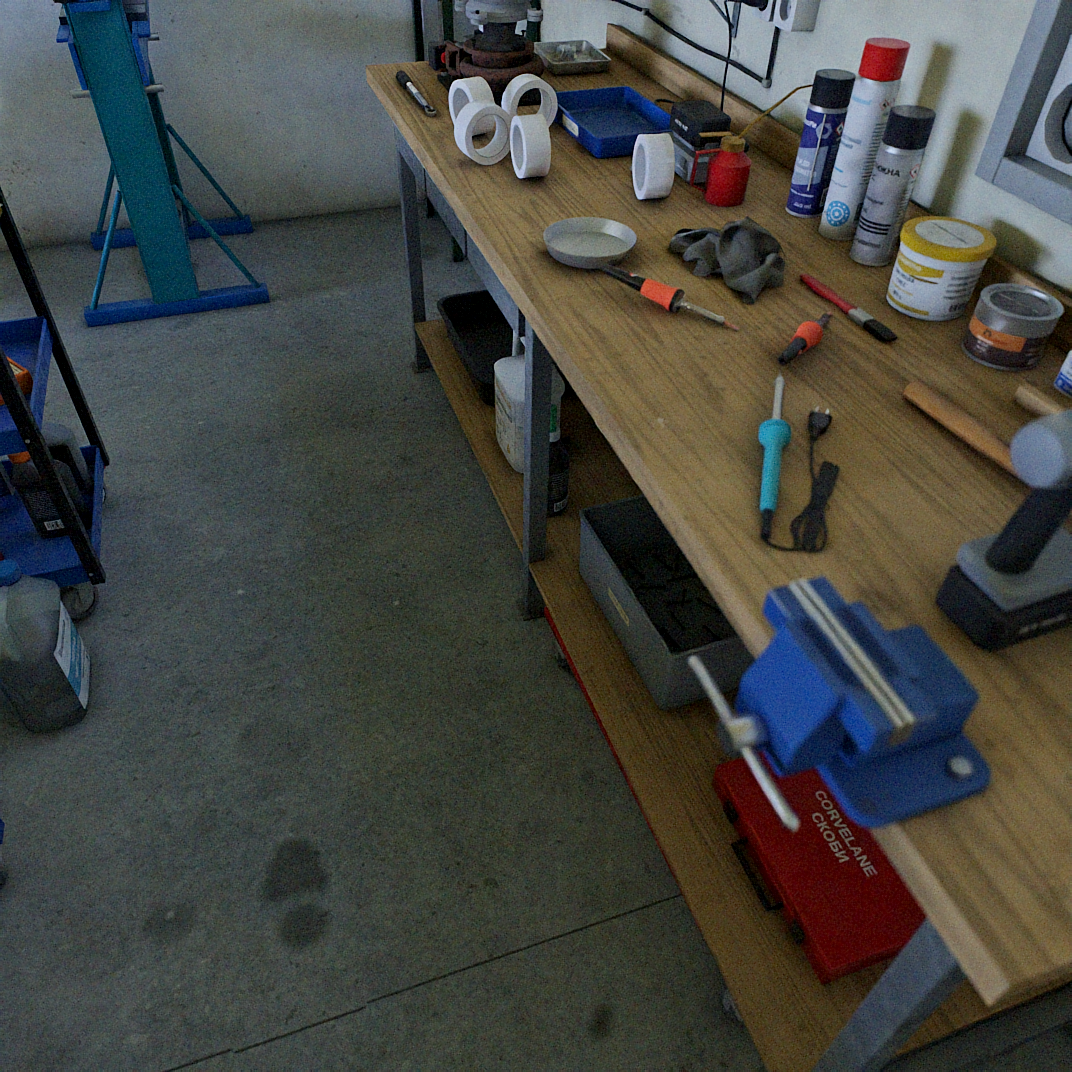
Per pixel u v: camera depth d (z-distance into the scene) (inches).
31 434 62.53
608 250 54.41
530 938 56.54
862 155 53.52
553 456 73.08
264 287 118.69
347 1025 52.53
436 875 59.57
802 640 25.05
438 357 97.00
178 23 118.96
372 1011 53.13
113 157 102.00
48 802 63.15
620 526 70.51
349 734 67.90
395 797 63.92
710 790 57.29
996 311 44.16
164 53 120.69
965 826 26.14
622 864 60.38
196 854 60.40
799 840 52.25
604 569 65.62
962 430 40.18
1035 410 42.15
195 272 125.95
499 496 79.29
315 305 119.21
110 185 126.29
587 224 56.30
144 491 89.30
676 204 61.31
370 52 129.00
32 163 124.14
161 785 64.33
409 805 63.46
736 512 36.71
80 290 121.29
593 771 65.82
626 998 53.93
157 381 104.54
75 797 63.49
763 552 34.91
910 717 23.11
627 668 64.75
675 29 80.77
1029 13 46.18
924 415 42.32
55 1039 51.70
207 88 125.16
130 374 105.58
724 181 59.94
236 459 93.51
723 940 50.10
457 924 57.13
